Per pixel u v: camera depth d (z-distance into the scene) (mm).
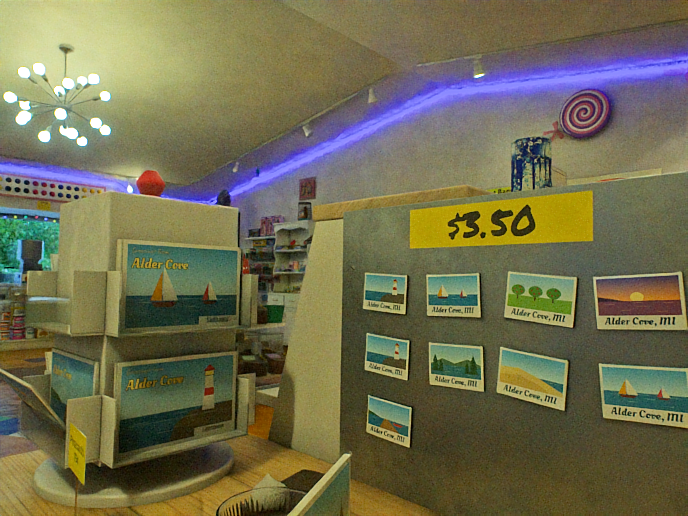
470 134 5893
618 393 425
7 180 7139
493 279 512
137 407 562
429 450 557
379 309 611
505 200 507
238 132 6812
